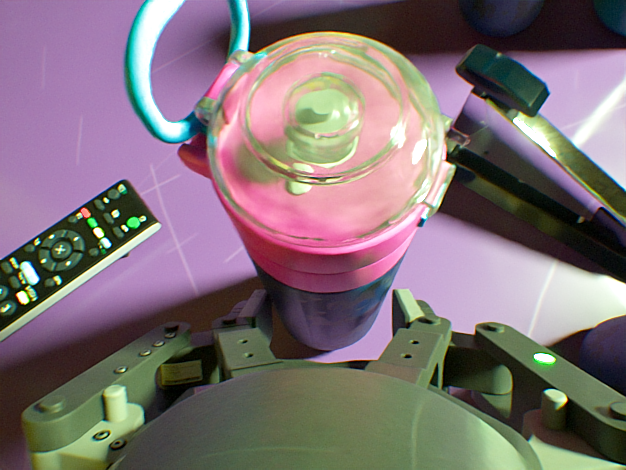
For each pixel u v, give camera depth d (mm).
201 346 140
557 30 351
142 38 82
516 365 114
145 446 52
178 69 357
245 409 50
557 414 95
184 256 297
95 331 282
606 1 333
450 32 356
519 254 286
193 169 120
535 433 95
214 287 288
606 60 338
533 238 289
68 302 290
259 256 117
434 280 282
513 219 294
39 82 359
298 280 121
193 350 139
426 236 293
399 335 119
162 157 327
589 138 314
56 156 332
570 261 282
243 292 286
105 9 386
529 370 109
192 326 280
